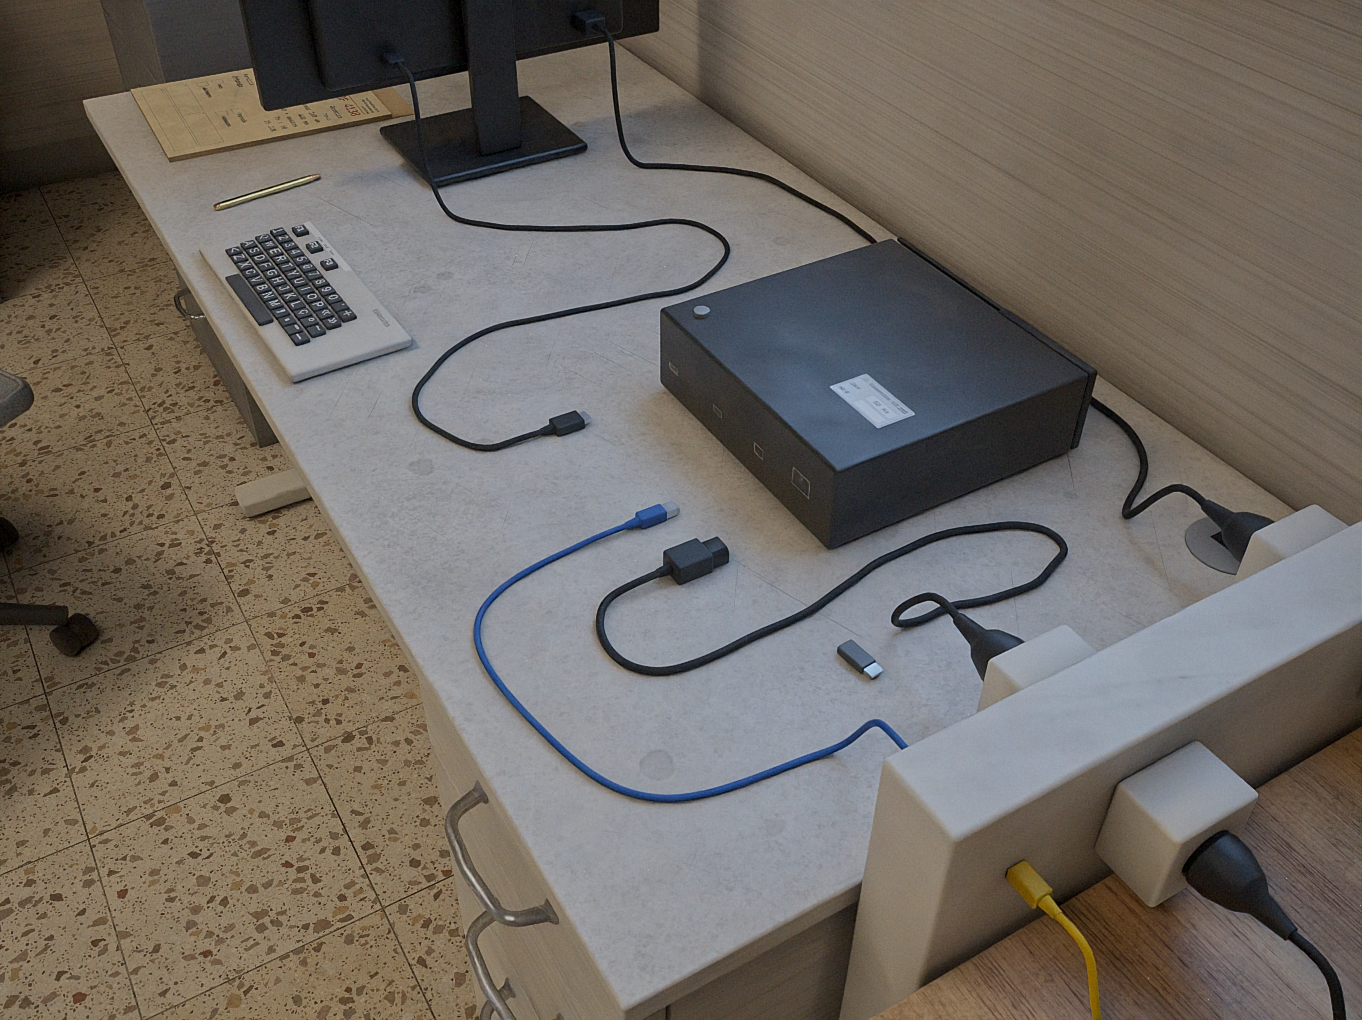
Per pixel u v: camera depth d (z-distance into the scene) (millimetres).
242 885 1703
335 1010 1574
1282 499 1188
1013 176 1352
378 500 1167
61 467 2357
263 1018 1565
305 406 1273
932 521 1155
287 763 1855
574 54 1962
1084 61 1220
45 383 2554
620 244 1525
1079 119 1249
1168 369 1255
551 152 1678
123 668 1989
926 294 1269
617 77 1898
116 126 1748
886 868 817
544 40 1651
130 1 1989
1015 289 1406
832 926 914
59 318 2732
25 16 2958
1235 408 1200
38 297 2794
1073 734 791
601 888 866
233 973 1609
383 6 1521
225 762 1855
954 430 1110
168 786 1823
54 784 1823
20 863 1725
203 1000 1582
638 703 989
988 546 1130
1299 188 1069
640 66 1930
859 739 966
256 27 1488
